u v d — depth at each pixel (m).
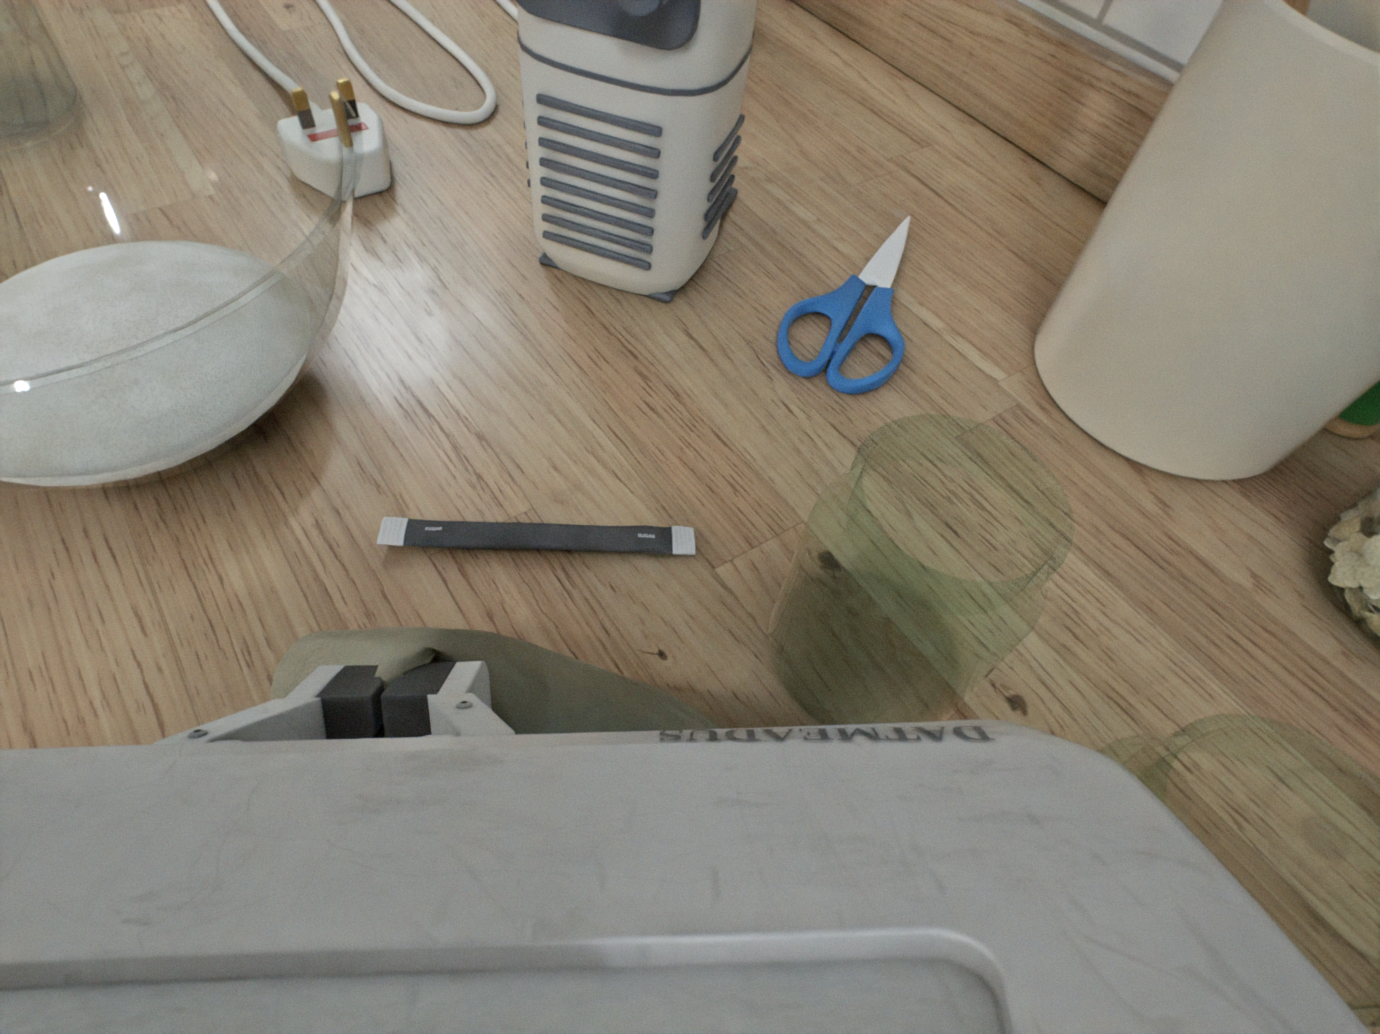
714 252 0.394
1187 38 0.395
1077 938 0.062
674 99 0.289
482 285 0.367
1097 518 0.313
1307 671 0.280
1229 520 0.318
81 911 0.069
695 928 0.065
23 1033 0.060
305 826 0.080
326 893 0.070
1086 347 0.323
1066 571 0.297
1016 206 0.438
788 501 0.307
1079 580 0.295
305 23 0.500
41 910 0.069
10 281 0.295
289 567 0.274
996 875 0.070
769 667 0.266
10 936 0.066
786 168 0.443
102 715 0.240
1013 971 0.059
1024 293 0.393
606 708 0.179
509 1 0.526
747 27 0.297
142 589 0.265
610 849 0.075
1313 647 0.286
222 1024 0.060
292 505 0.289
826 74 0.512
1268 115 0.238
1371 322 0.257
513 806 0.082
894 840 0.075
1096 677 0.272
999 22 0.453
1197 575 0.301
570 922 0.066
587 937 0.064
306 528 0.284
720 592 0.281
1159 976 0.058
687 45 0.275
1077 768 0.086
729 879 0.070
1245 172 0.248
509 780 0.087
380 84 0.453
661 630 0.271
